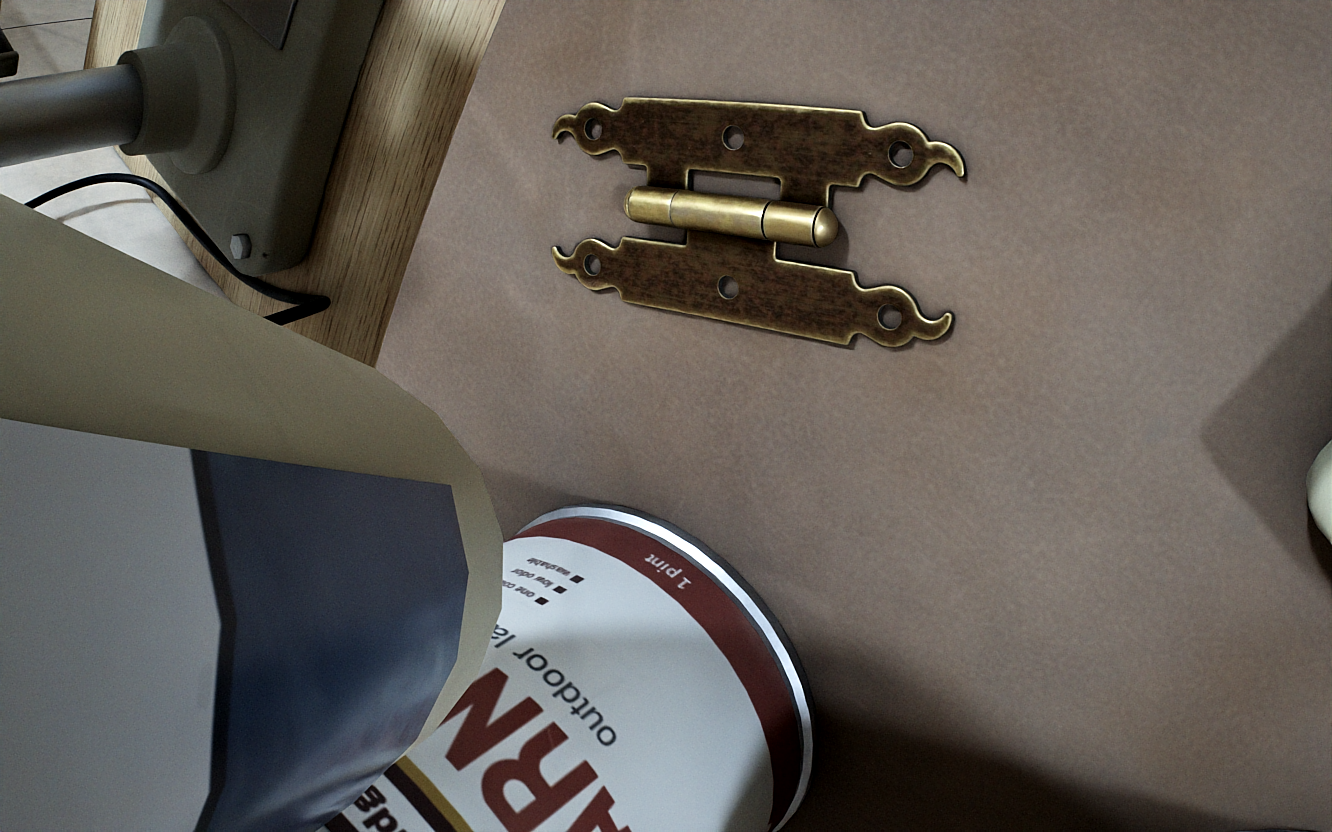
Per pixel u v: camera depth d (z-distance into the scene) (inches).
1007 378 5.50
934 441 5.90
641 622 6.37
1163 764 5.48
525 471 8.13
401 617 2.16
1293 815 4.95
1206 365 4.75
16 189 23.02
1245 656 4.99
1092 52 4.62
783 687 6.83
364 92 18.40
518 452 8.11
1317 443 4.44
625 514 7.43
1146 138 4.59
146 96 17.66
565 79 6.72
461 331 8.11
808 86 5.68
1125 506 5.26
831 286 5.94
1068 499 5.47
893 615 6.43
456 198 7.70
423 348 8.47
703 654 6.44
